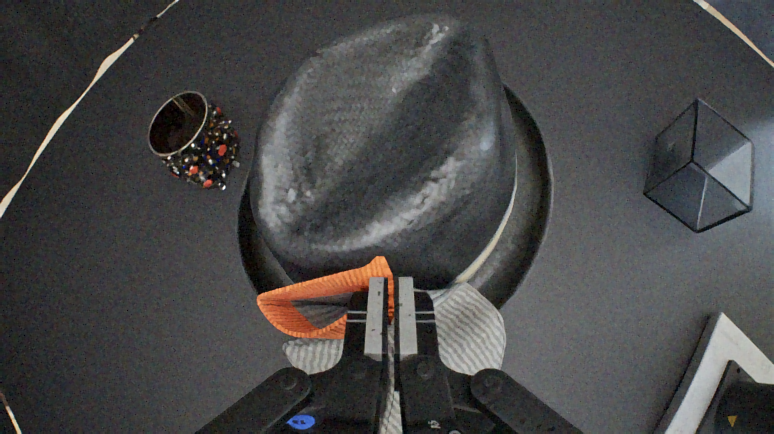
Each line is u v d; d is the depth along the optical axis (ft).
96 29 1.079
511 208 0.821
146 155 1.029
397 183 0.530
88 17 1.005
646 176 0.912
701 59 1.065
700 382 0.658
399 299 0.381
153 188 0.986
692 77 1.032
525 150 0.942
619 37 1.094
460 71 0.598
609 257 0.847
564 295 0.826
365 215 0.518
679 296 0.793
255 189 0.549
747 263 0.795
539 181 0.901
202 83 1.105
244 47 1.144
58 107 1.114
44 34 0.857
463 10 1.141
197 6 1.272
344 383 0.282
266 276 0.860
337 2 1.187
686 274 0.810
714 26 1.142
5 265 0.938
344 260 0.518
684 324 0.766
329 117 0.601
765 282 0.766
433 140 0.545
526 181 0.918
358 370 0.290
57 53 0.954
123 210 0.970
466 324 0.769
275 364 0.812
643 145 0.944
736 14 1.098
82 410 0.760
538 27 1.107
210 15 1.235
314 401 0.280
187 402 0.780
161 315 0.859
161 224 0.945
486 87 0.560
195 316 0.856
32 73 0.899
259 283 0.827
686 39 1.102
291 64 1.095
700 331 0.752
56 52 0.947
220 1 1.263
